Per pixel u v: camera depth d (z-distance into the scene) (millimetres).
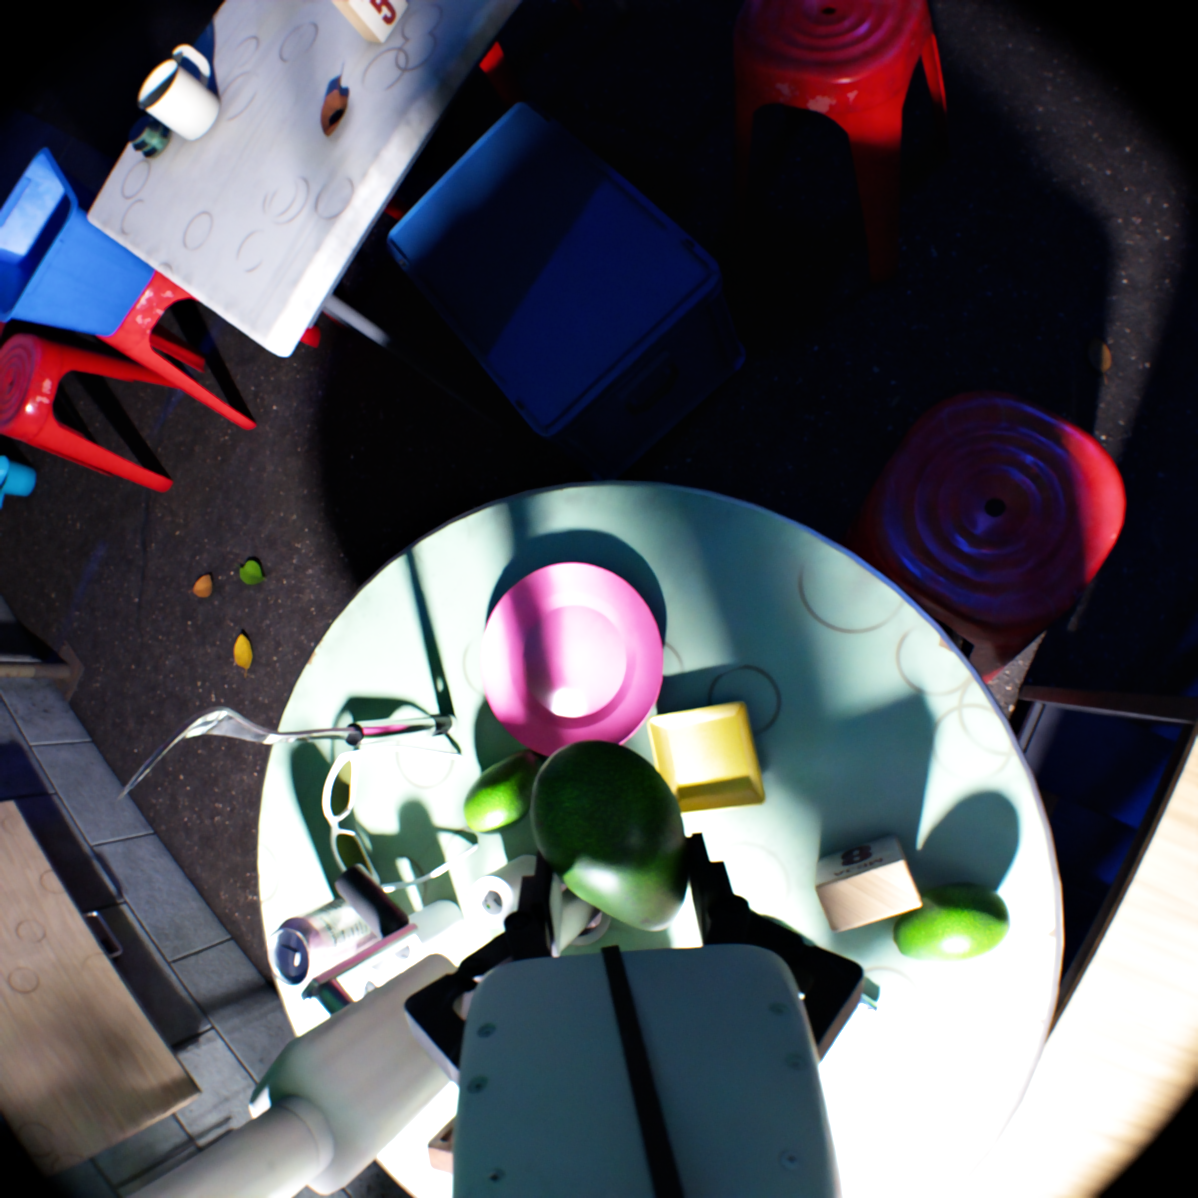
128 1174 1057
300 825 734
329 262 801
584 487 637
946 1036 490
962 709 507
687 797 575
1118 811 922
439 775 673
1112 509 711
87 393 2150
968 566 769
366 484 1658
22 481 2185
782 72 888
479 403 1382
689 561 595
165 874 1754
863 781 530
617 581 599
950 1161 477
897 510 802
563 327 1129
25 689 1970
